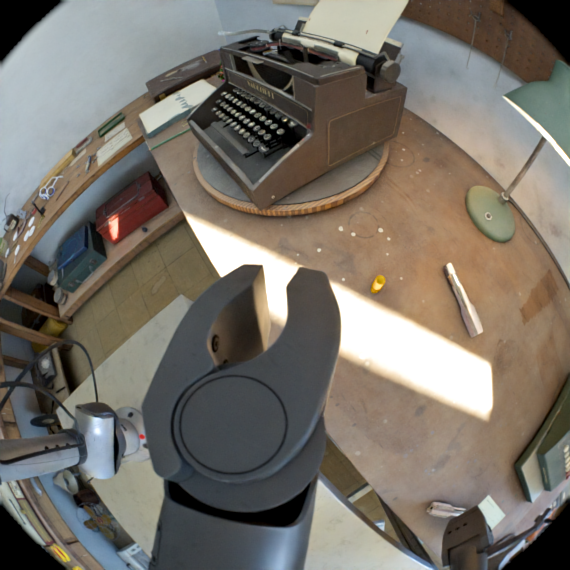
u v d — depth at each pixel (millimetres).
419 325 390
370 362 382
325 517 272
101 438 239
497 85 274
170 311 416
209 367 93
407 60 440
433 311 394
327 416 362
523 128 292
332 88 288
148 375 382
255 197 403
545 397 284
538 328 341
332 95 300
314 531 262
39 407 1055
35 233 790
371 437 340
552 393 280
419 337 384
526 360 327
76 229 1461
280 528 58
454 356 363
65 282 1250
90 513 594
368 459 327
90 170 843
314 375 89
